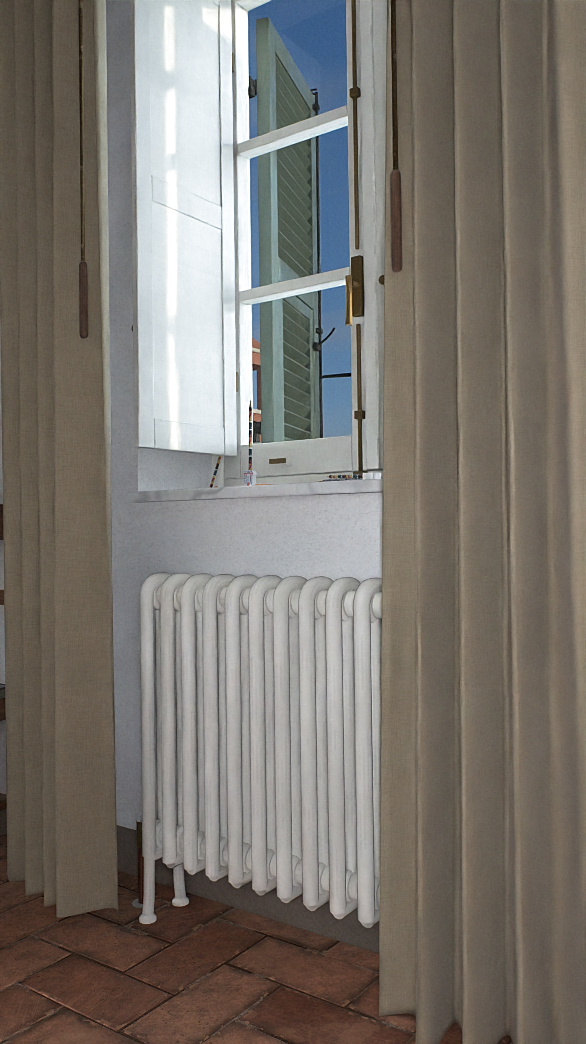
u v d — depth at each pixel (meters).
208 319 2.142
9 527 1.913
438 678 1.305
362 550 1.695
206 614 1.723
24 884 2.020
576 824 1.198
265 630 1.692
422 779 1.263
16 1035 1.413
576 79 1.179
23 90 1.872
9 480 1.914
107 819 1.781
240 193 2.248
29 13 1.884
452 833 1.342
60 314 1.771
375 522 1.678
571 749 1.226
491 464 1.297
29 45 1.883
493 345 1.306
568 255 1.175
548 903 1.276
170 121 2.045
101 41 1.809
